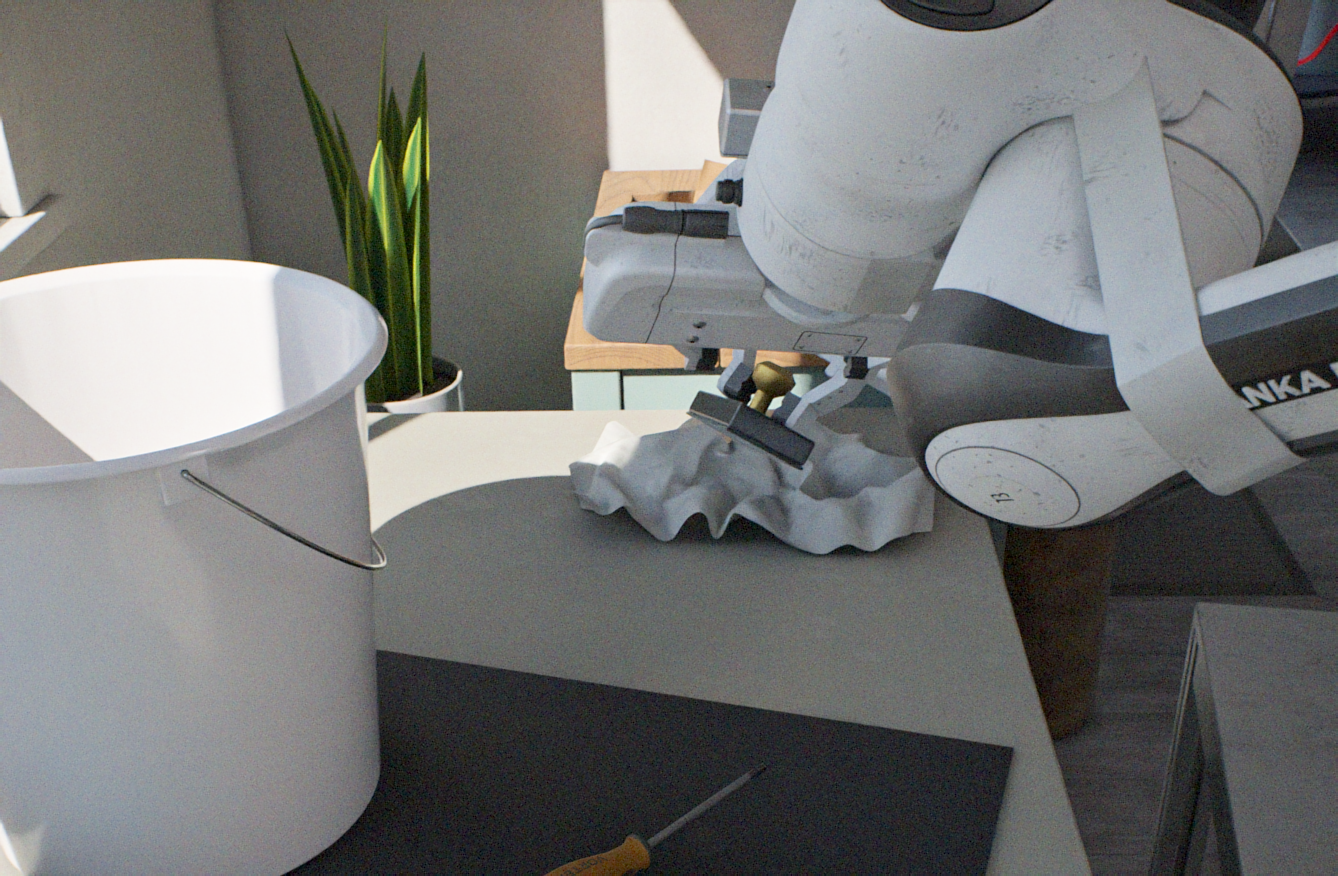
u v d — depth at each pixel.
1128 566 2.632
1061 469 0.510
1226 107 0.519
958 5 0.484
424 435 1.343
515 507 1.224
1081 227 0.508
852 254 0.604
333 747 0.848
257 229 1.927
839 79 0.522
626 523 1.194
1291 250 0.553
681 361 1.396
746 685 1.003
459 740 0.960
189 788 0.798
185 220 1.704
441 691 1.006
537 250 1.919
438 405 1.675
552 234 1.907
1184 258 0.468
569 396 2.015
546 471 1.275
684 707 0.980
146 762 0.783
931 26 0.487
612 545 1.166
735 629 1.061
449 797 0.913
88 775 0.787
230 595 0.750
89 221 1.447
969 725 0.957
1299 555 2.654
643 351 1.393
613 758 0.938
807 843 0.865
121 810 0.800
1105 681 2.362
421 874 0.856
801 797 0.900
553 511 1.216
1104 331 0.484
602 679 1.016
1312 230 4.041
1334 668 1.279
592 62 1.801
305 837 0.857
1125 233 0.488
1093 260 0.503
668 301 0.709
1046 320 0.496
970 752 0.929
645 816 0.891
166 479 0.689
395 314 1.655
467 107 1.835
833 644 1.040
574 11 1.773
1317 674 1.273
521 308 1.958
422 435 1.343
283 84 1.835
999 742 0.942
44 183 1.308
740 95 0.700
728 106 0.696
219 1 1.791
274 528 0.722
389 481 1.271
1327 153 4.607
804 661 1.024
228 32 1.808
